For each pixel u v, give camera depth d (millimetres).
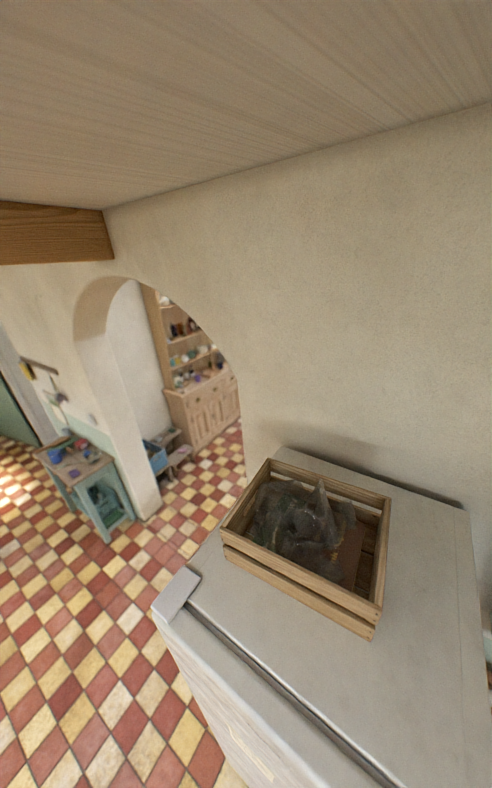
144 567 2277
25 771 1382
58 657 1782
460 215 510
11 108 365
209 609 554
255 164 650
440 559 614
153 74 318
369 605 438
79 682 1670
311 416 921
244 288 847
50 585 2196
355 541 595
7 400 3535
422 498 765
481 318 558
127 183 732
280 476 875
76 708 1570
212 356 3673
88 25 248
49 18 239
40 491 3139
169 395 3281
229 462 3389
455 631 498
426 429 722
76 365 1891
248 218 741
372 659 471
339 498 783
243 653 500
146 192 836
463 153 474
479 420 642
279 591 576
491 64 341
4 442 4098
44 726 1515
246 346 946
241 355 978
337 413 857
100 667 1725
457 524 688
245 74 329
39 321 1917
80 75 312
